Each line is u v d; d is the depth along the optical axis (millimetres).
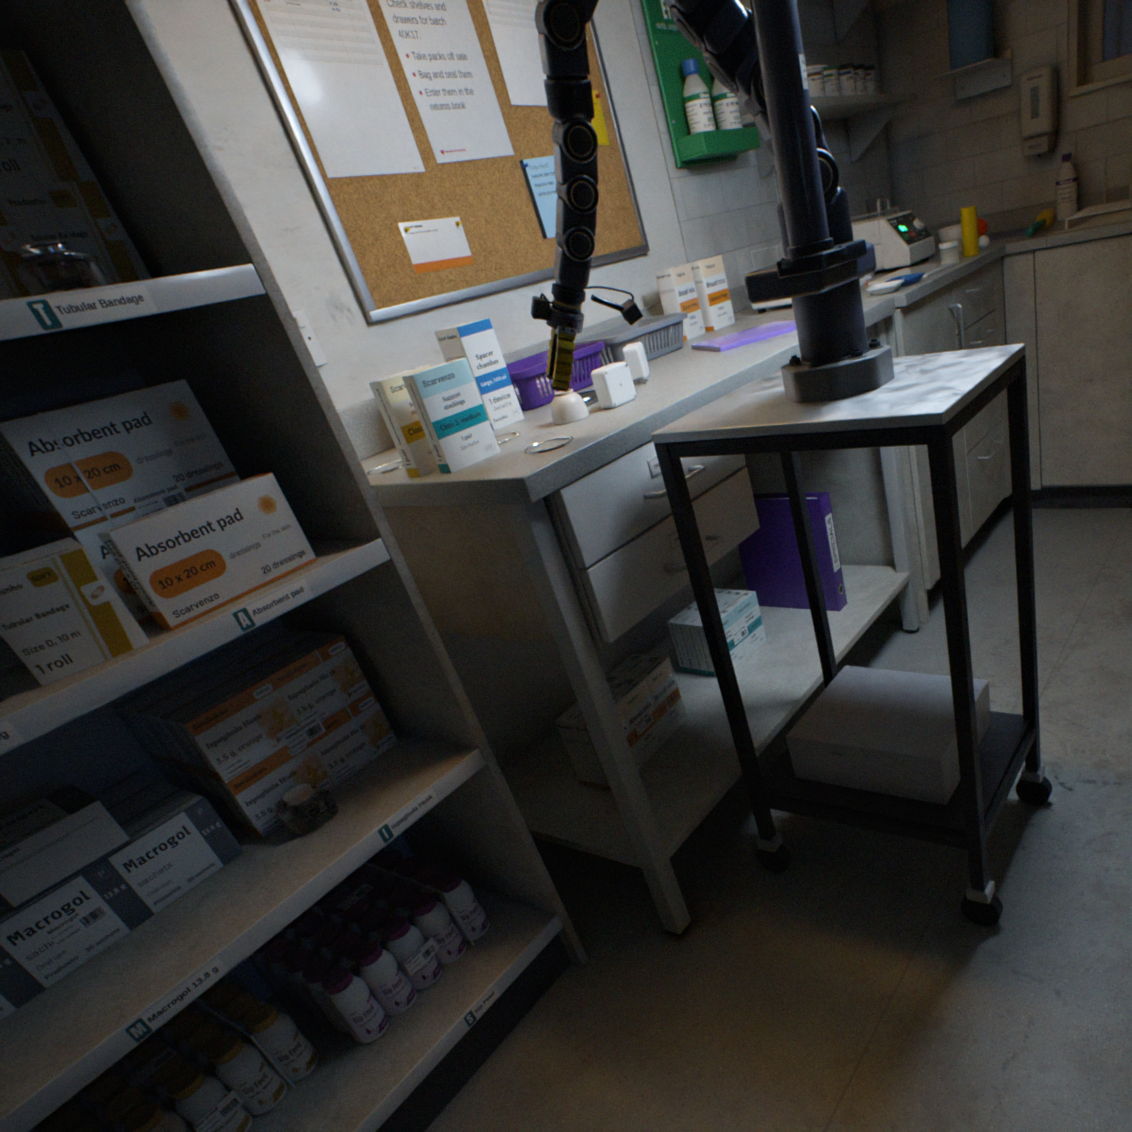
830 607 2206
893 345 2061
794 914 1570
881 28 2933
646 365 1629
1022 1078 1198
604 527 1228
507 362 1731
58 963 1012
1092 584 2470
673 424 1245
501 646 1833
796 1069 1286
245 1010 1260
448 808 1478
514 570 1287
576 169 1006
